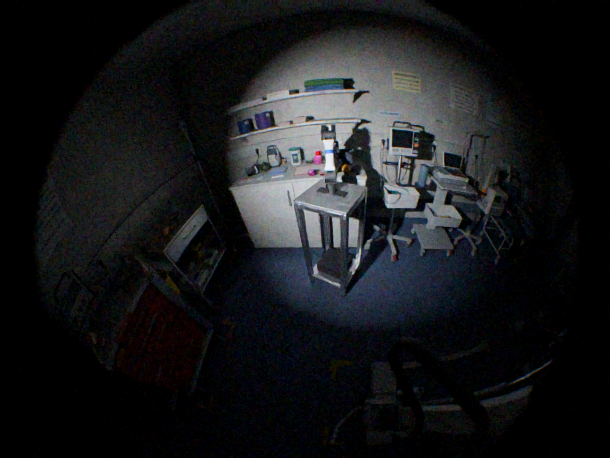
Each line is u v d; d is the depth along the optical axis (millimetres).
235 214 2439
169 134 1307
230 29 631
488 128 965
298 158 1620
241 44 850
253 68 1082
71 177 346
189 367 926
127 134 791
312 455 614
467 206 1747
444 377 159
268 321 1489
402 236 2016
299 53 961
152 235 1207
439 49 564
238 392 1022
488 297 1174
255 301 1656
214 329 1282
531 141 635
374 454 544
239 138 1517
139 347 578
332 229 1730
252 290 1756
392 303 1440
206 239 2174
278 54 972
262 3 336
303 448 666
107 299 623
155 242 1069
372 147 1586
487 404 93
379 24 570
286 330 1411
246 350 1299
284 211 1651
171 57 662
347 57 946
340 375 1081
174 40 408
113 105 481
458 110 1005
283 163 1737
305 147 1643
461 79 720
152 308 745
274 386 1064
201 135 1627
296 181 1404
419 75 897
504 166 1120
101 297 625
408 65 856
